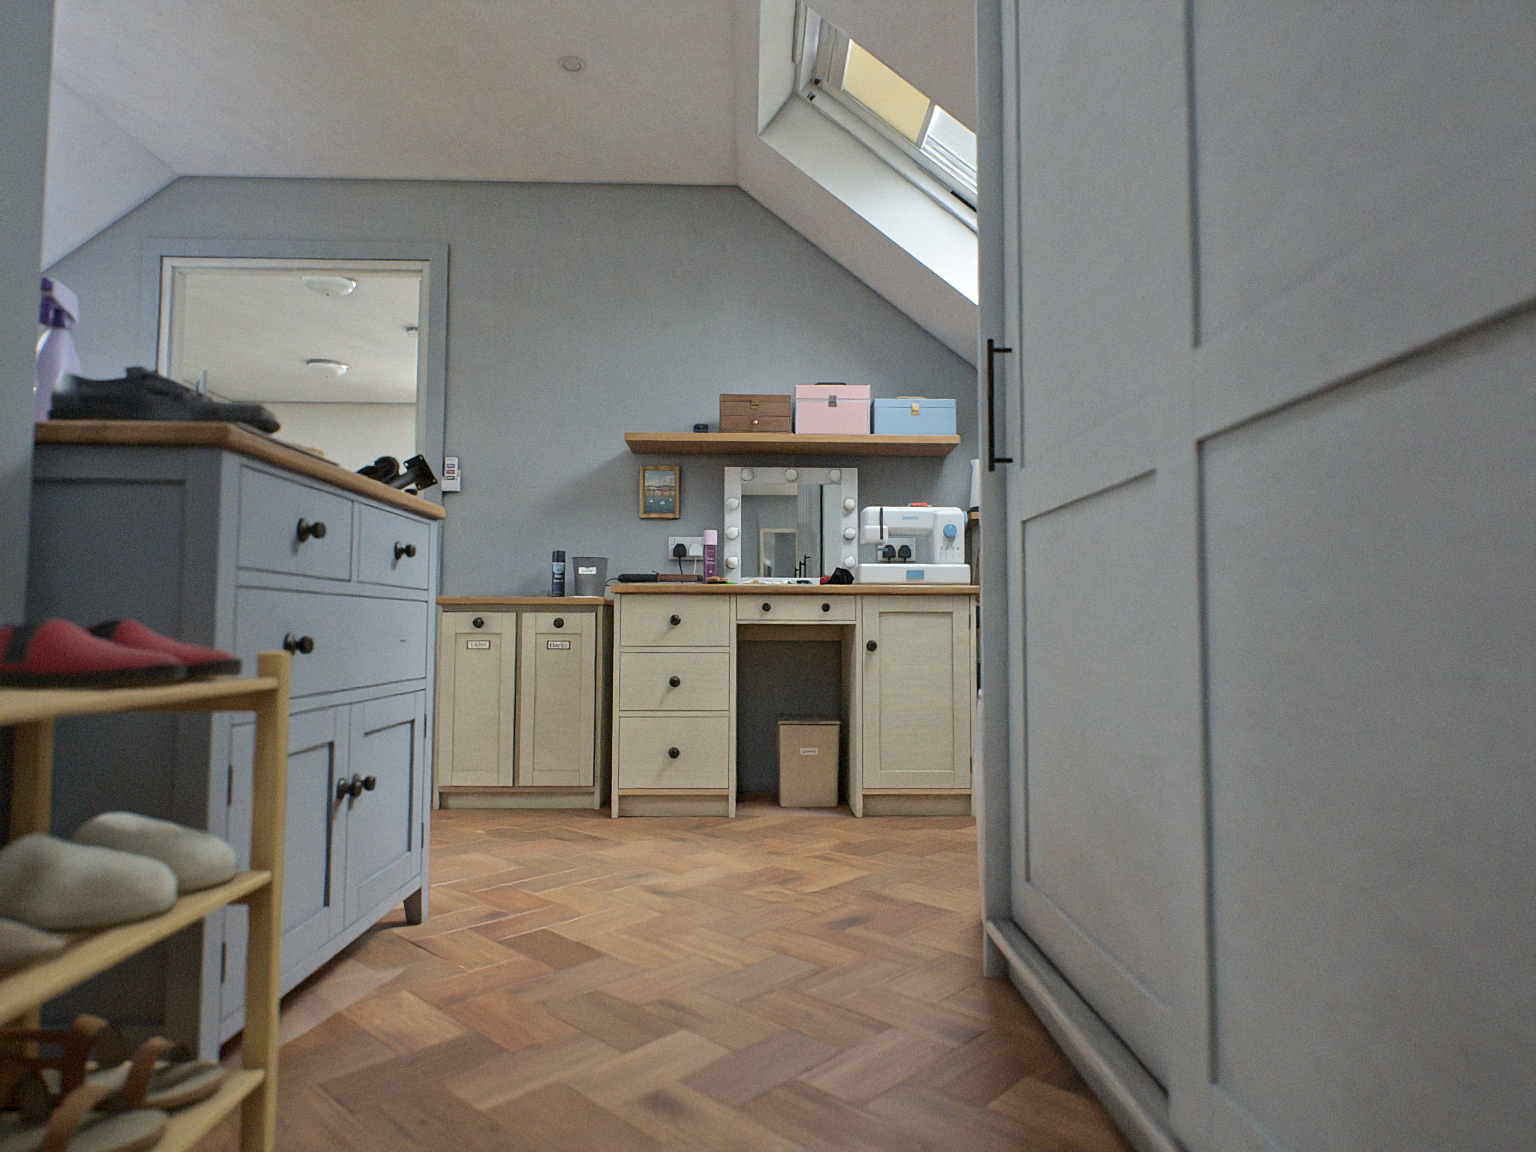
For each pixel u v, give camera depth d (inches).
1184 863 36.31
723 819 117.04
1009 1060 52.15
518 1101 47.47
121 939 32.46
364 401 280.44
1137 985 43.77
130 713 46.12
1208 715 35.11
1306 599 28.97
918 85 91.46
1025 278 63.16
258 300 193.48
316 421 281.10
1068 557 54.36
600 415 139.62
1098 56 50.06
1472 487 22.34
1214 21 34.93
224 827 46.98
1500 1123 21.41
